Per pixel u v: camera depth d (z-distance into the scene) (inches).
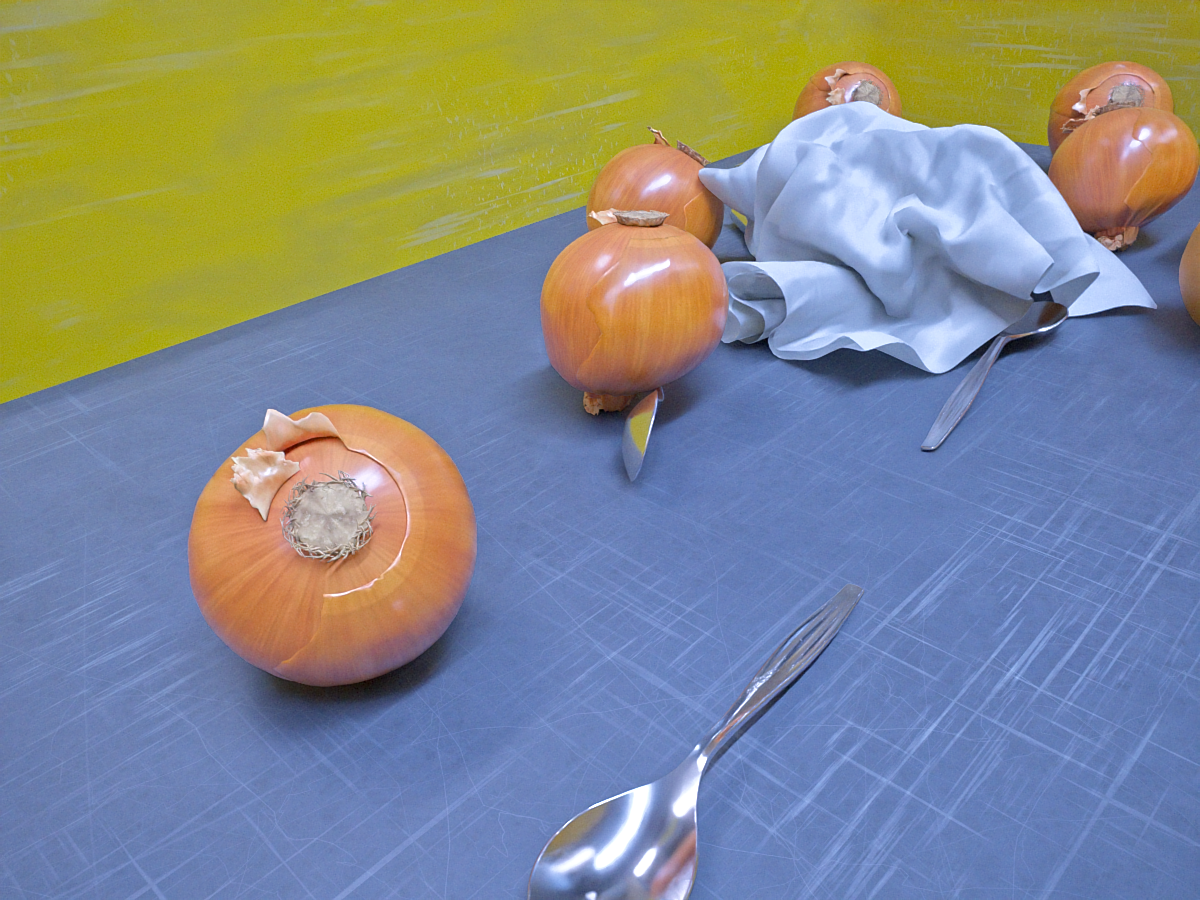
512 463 13.29
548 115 24.24
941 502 12.01
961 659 9.61
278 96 19.08
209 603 8.60
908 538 11.39
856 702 9.17
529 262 20.47
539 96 23.85
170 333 18.85
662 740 8.87
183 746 9.07
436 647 10.10
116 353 18.21
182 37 17.48
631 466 12.24
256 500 8.27
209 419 14.84
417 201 22.13
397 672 9.80
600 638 10.11
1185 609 10.10
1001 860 7.64
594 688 9.48
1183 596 10.28
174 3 17.22
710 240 18.67
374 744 8.98
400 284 19.65
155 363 16.76
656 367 13.08
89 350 17.84
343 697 9.53
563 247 21.22
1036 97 28.20
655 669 9.68
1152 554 10.92
